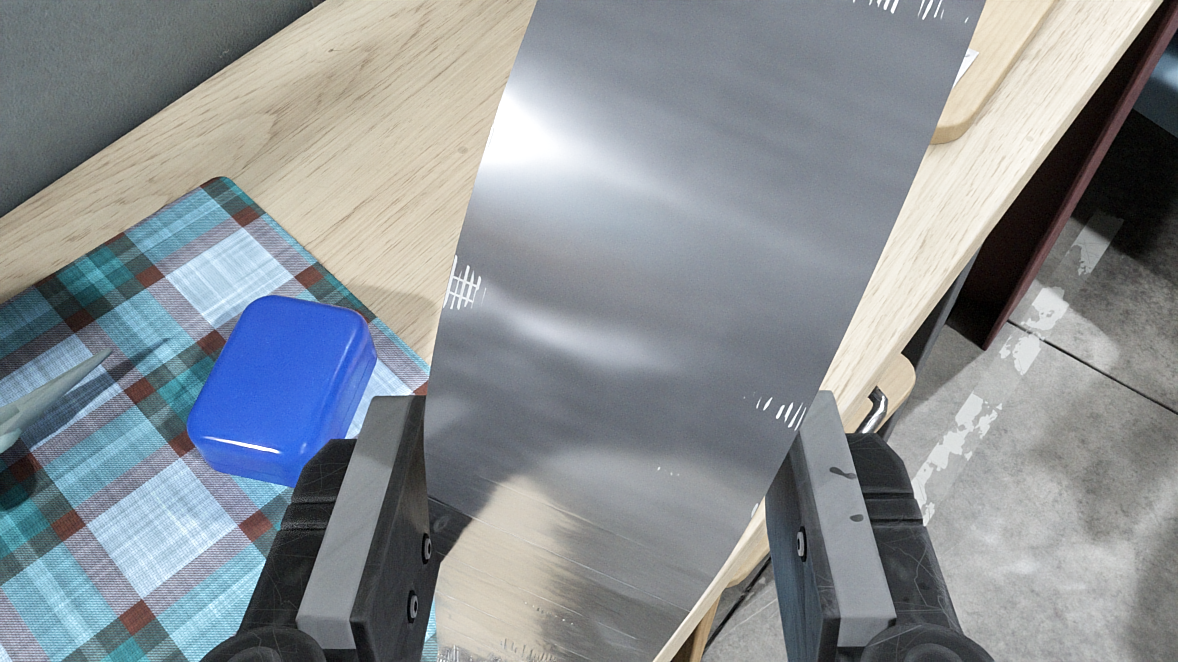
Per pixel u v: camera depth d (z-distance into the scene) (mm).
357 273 573
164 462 504
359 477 110
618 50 76
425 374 533
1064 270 1672
